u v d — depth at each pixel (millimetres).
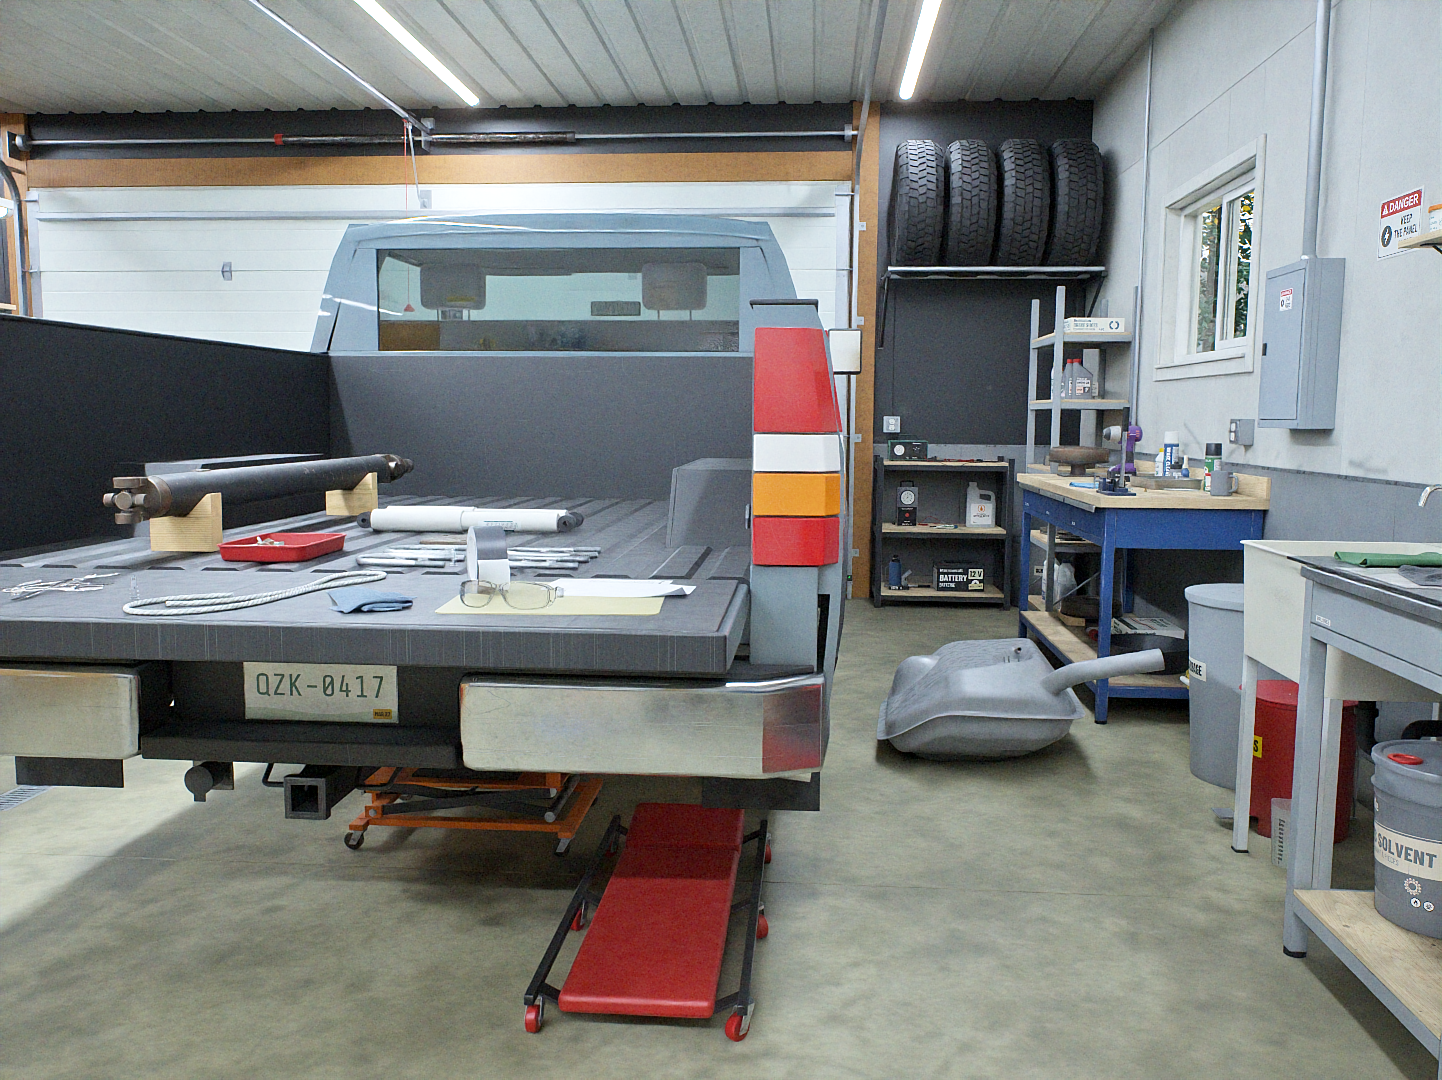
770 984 2416
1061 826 3362
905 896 2864
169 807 3469
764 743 2028
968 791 3671
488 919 2717
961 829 3332
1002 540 7519
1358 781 3591
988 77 6732
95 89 7118
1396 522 3382
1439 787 2257
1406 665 2071
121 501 2257
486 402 4124
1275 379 3990
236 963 2491
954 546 7548
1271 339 4031
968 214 6525
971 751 3862
